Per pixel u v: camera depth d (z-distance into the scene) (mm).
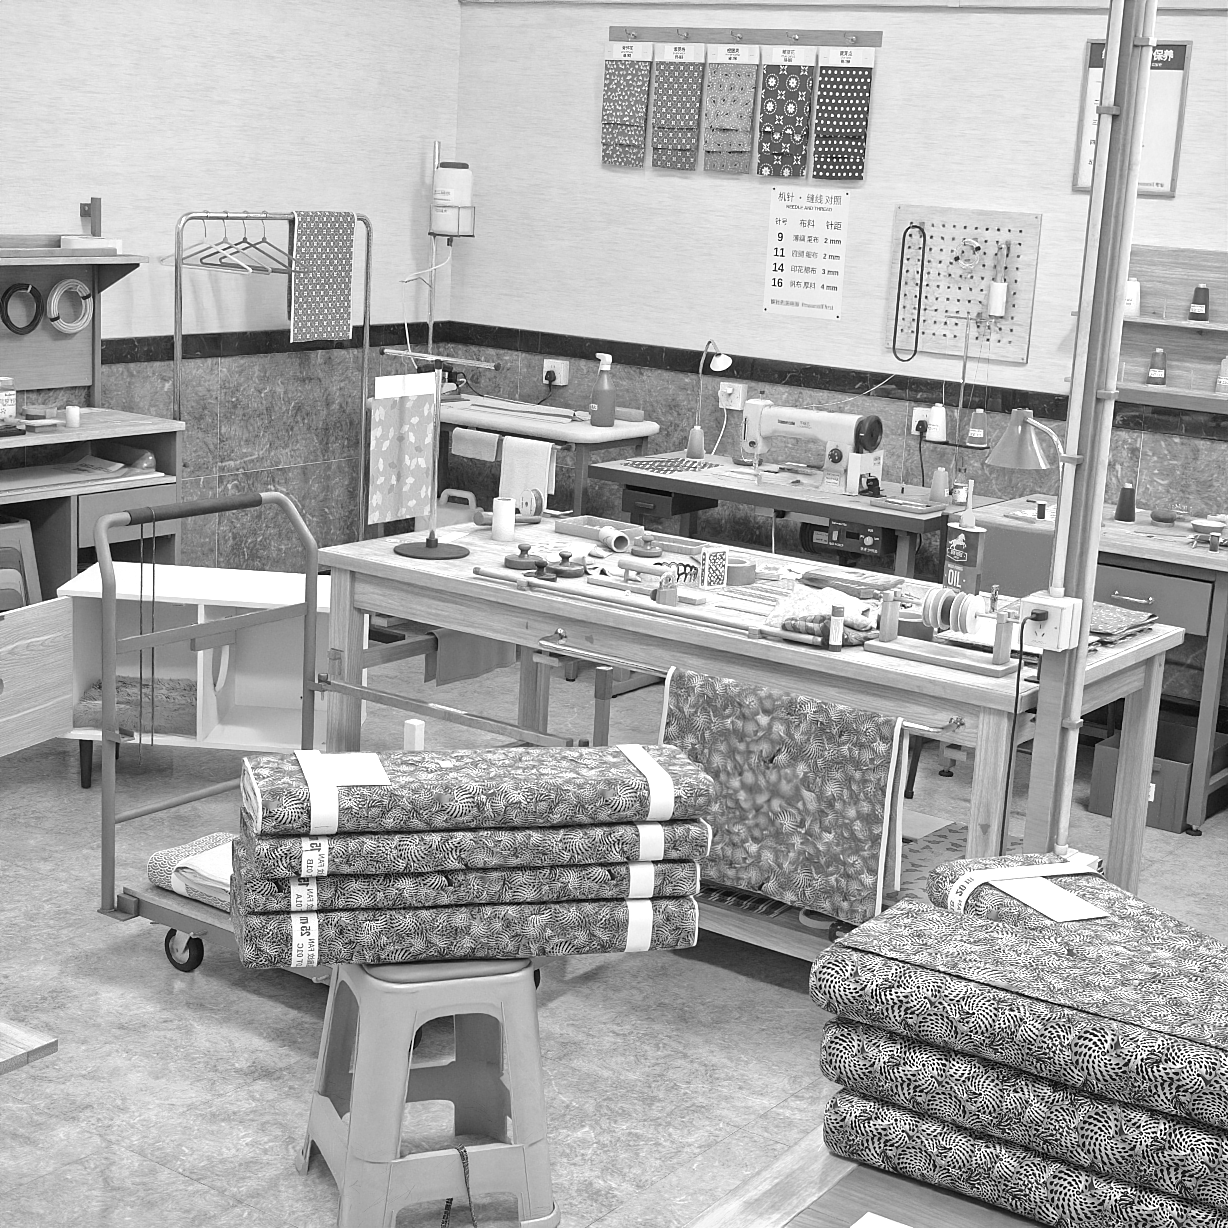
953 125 6615
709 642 4327
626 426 7023
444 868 3347
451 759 3470
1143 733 4623
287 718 5815
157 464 6404
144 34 6503
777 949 4423
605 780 3411
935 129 6652
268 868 3260
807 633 4235
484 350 7817
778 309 7080
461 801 3326
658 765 3501
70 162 6357
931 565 6863
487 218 7744
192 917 4323
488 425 7049
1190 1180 1912
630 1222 3537
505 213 7692
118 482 6188
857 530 6218
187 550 6998
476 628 4740
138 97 6526
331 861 3288
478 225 7773
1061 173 6431
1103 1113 1953
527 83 7550
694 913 3483
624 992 4496
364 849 3298
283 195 7106
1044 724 3964
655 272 7348
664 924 3469
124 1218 3458
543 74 7503
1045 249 6497
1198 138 6170
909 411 6828
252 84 6904
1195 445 6289
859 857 4117
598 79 7369
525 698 5635
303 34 7053
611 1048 4214
